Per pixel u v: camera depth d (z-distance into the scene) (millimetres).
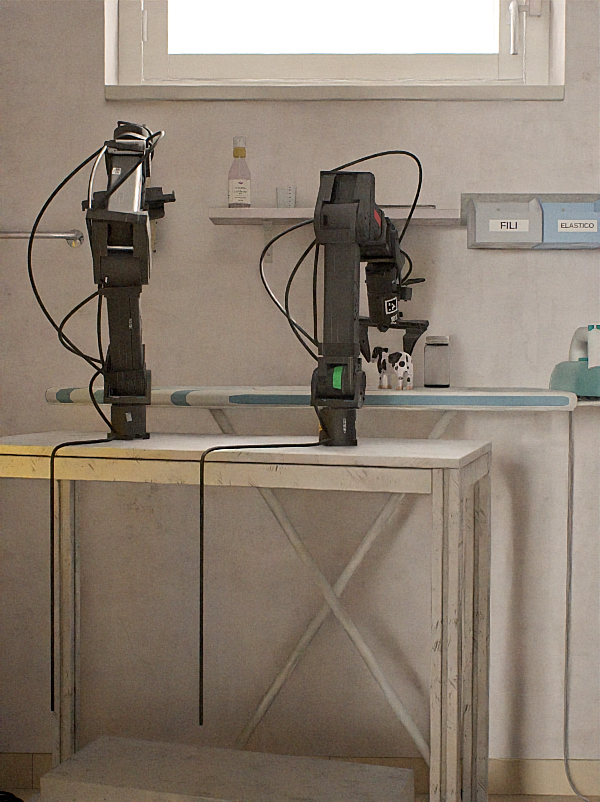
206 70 2668
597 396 2167
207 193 2511
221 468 1754
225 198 2511
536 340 2507
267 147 2505
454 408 2109
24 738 2558
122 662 2548
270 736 2547
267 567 2535
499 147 2496
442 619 1666
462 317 2509
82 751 2063
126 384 1984
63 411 2533
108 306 1848
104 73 2507
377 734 2542
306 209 2378
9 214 2521
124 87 2490
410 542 2527
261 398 2111
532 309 2505
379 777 1942
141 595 2542
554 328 2506
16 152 2517
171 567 2539
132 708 2551
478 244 2407
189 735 2550
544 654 2529
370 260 2145
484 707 1974
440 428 2307
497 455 2517
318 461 1707
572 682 2530
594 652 2526
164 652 2545
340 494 2526
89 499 2538
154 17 2666
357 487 1693
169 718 2550
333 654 2538
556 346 2507
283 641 2539
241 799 1842
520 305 2506
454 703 1658
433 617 1663
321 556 2532
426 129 2497
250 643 2541
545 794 2528
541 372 2509
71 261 2522
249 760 2021
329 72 2662
